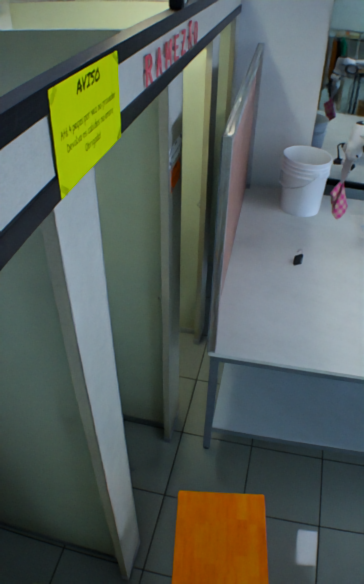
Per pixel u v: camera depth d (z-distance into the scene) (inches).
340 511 89.59
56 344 45.28
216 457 99.53
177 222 72.27
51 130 28.82
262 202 120.72
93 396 45.52
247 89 72.16
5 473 69.32
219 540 68.56
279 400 100.06
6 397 54.21
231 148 56.74
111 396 51.74
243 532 69.52
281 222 113.29
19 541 84.30
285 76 112.87
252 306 89.77
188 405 110.09
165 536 86.10
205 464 98.23
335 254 103.37
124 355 92.37
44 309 42.44
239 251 103.63
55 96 27.68
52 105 27.55
